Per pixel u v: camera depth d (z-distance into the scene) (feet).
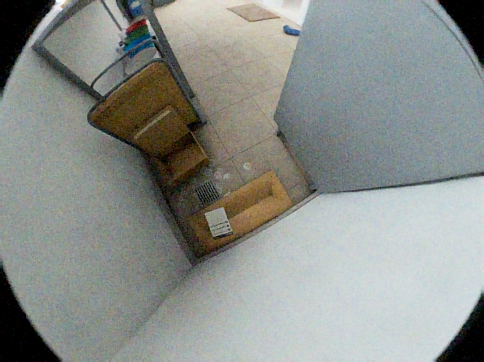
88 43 0.935
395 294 0.242
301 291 0.596
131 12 3.098
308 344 0.279
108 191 1.223
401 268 0.310
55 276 0.256
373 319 0.224
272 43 2.976
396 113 0.559
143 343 0.433
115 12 1.948
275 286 0.753
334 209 1.348
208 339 0.468
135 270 1.051
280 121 2.170
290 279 0.747
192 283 1.368
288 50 2.942
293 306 0.519
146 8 0.672
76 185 0.788
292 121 1.851
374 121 0.758
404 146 0.604
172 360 0.311
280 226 1.913
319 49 0.784
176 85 1.538
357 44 0.504
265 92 2.731
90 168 1.040
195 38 3.029
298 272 0.773
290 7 3.453
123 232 1.187
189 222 2.346
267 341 0.369
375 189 1.077
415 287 0.193
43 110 0.382
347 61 0.661
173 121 1.936
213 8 3.384
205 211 2.373
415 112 0.426
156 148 2.115
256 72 2.806
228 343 0.415
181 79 2.115
